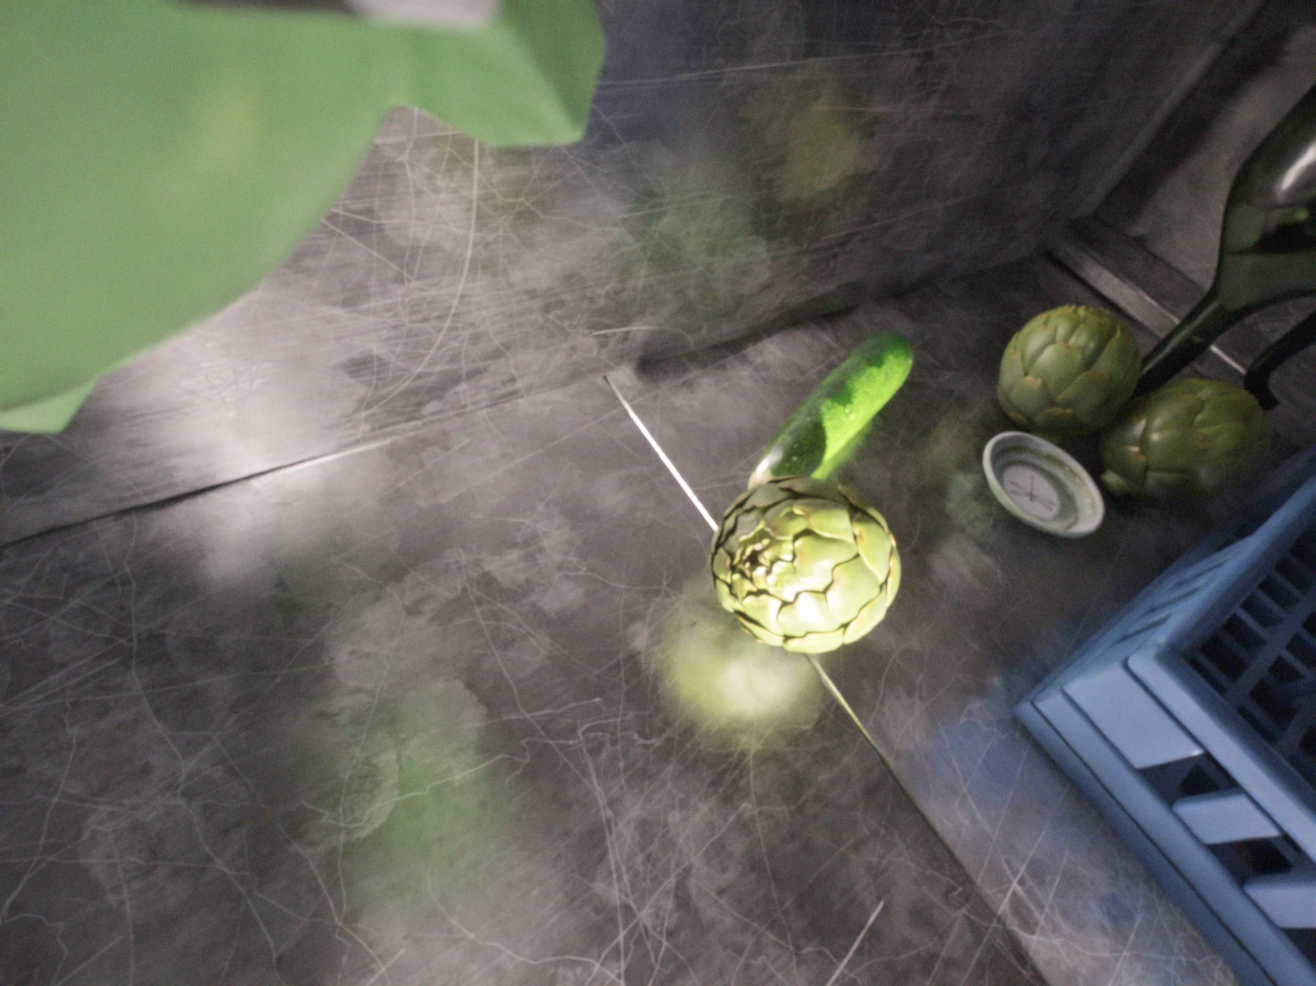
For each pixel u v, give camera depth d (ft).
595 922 0.860
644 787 0.975
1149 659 0.956
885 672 1.190
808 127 1.208
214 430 1.009
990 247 2.107
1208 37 1.799
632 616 1.138
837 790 1.040
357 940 0.793
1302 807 0.854
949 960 0.931
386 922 0.810
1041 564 1.448
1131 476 1.538
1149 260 2.362
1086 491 1.546
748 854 0.953
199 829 0.821
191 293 0.187
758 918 0.907
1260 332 2.215
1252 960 0.982
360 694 0.960
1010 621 1.330
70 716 0.861
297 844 0.836
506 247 1.042
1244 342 2.140
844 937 0.918
